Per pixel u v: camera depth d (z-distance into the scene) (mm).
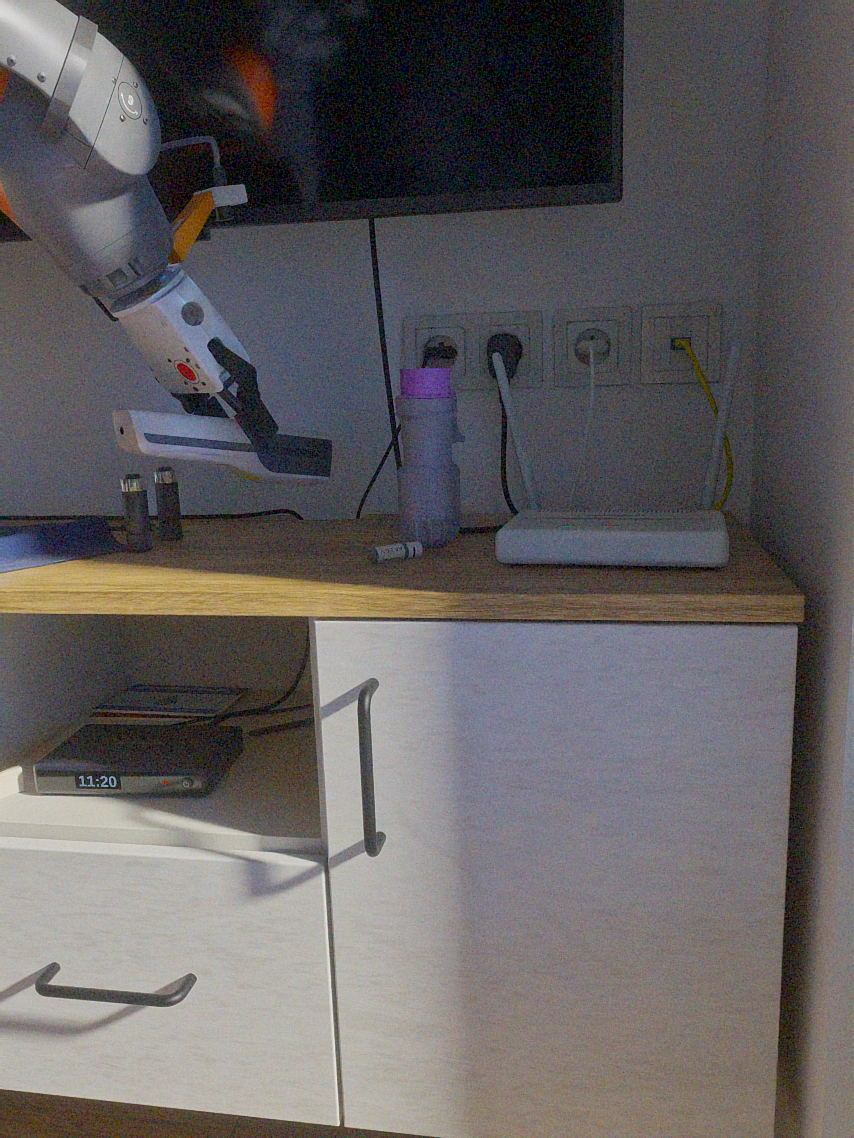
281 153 947
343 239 1068
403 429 884
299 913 797
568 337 1039
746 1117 764
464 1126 812
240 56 934
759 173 980
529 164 908
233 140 952
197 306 853
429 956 784
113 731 974
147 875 816
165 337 855
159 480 973
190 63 944
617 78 880
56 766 895
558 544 776
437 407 864
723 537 743
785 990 845
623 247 1018
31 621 1017
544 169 907
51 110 696
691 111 980
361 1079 821
